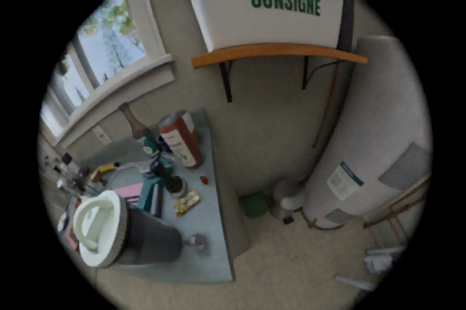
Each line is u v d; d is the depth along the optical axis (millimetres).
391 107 161
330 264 529
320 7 104
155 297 459
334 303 279
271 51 159
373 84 198
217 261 162
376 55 145
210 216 229
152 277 132
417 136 104
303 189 720
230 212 407
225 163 673
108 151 405
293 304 388
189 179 306
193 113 414
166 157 388
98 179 302
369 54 169
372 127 245
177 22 208
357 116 305
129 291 436
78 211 63
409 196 263
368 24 190
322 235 721
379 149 234
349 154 375
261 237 843
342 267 469
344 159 409
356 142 329
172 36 233
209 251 177
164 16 183
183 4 173
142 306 355
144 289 496
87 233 68
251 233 883
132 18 177
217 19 124
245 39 157
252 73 371
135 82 280
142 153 437
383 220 426
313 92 462
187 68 315
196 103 407
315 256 619
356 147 333
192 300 487
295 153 764
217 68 338
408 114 115
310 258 621
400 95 122
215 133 519
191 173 320
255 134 572
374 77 185
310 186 780
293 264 627
